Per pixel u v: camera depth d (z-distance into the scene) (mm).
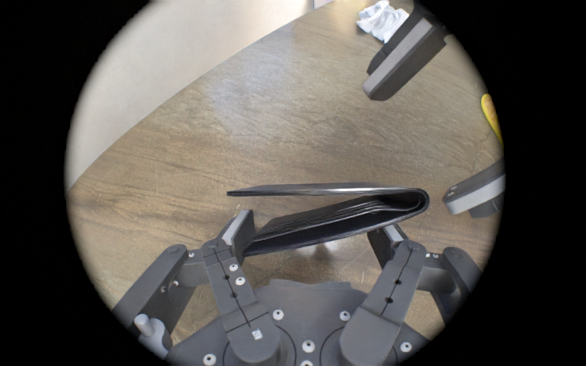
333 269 219
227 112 289
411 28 63
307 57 324
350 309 57
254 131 278
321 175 256
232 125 281
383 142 270
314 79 308
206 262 81
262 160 263
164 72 617
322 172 257
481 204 60
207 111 290
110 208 243
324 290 66
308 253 225
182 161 264
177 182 254
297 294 65
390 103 292
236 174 257
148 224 237
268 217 239
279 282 72
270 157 265
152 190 251
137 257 223
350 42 338
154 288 66
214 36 647
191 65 672
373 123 280
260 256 225
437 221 234
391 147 268
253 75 312
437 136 274
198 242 230
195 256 92
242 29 703
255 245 120
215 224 237
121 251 225
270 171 258
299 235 120
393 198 131
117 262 220
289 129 278
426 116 285
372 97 83
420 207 95
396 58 68
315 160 262
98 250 224
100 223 236
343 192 99
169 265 79
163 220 238
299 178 255
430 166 258
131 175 258
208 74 315
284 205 243
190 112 290
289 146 270
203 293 211
